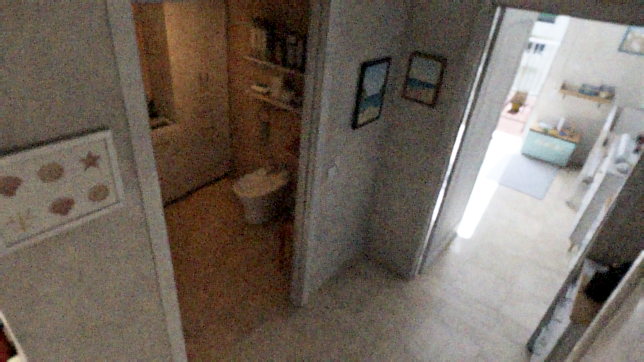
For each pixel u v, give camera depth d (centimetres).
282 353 247.8
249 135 381.8
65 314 130.4
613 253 210.1
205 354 242.6
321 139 209.9
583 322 177.1
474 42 215.4
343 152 238.3
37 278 117.8
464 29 217.6
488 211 412.0
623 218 199.9
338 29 185.3
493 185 461.9
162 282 158.4
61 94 102.8
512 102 710.4
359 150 254.4
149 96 352.7
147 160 129.9
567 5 183.0
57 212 111.8
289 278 304.3
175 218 356.6
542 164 521.9
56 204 110.6
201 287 288.9
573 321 180.6
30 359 126.9
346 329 267.7
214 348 246.7
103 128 115.3
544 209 425.1
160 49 316.2
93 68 106.5
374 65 219.4
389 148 279.8
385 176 291.4
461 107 234.0
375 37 214.2
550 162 531.5
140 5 311.6
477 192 444.4
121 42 108.2
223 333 256.7
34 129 101.1
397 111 264.5
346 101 217.2
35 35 93.3
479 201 427.9
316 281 284.9
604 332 70.9
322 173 228.3
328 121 210.8
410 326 274.5
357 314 279.8
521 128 635.7
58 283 123.9
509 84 295.1
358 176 269.3
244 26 330.7
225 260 315.4
